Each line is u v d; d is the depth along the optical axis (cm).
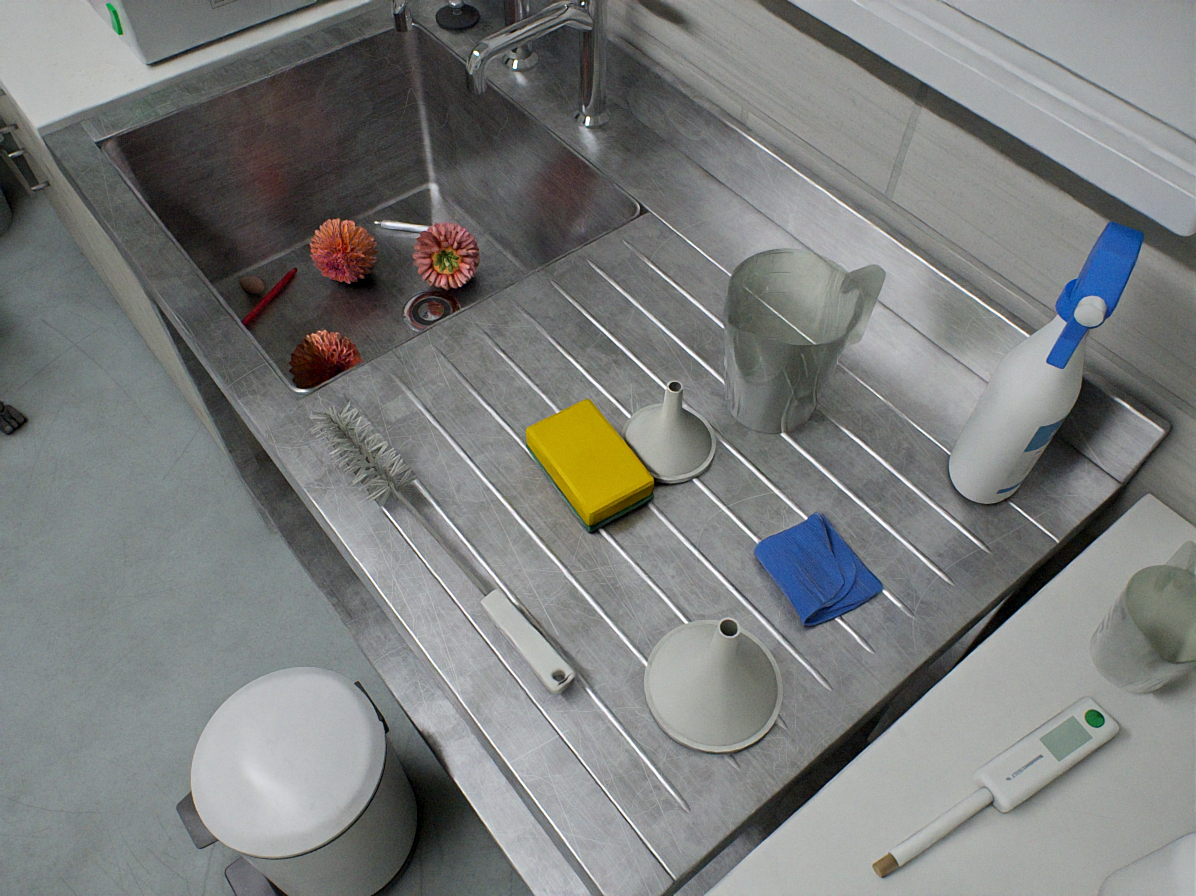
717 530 84.8
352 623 155.4
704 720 72.0
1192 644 75.1
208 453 199.0
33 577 181.9
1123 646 73.1
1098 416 86.3
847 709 75.4
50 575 182.2
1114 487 87.9
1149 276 77.2
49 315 221.1
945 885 68.0
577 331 98.4
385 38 130.9
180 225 129.0
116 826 155.8
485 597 77.9
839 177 98.9
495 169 133.1
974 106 73.7
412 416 91.8
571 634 78.9
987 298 90.6
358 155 140.0
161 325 142.7
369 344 131.8
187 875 151.7
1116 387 84.4
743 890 67.7
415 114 141.7
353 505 85.9
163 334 158.2
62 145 115.0
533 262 137.7
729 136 106.9
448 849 154.3
